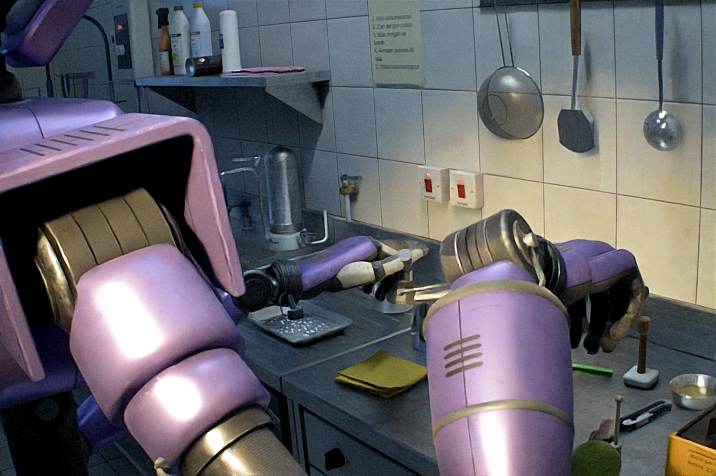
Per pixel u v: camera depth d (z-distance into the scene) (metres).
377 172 2.250
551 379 0.676
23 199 0.712
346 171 2.370
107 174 0.761
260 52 2.626
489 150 1.883
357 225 2.350
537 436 0.639
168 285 0.632
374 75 2.166
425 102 2.028
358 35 2.190
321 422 1.527
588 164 1.655
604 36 1.551
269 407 1.674
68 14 0.813
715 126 1.394
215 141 3.022
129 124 0.692
